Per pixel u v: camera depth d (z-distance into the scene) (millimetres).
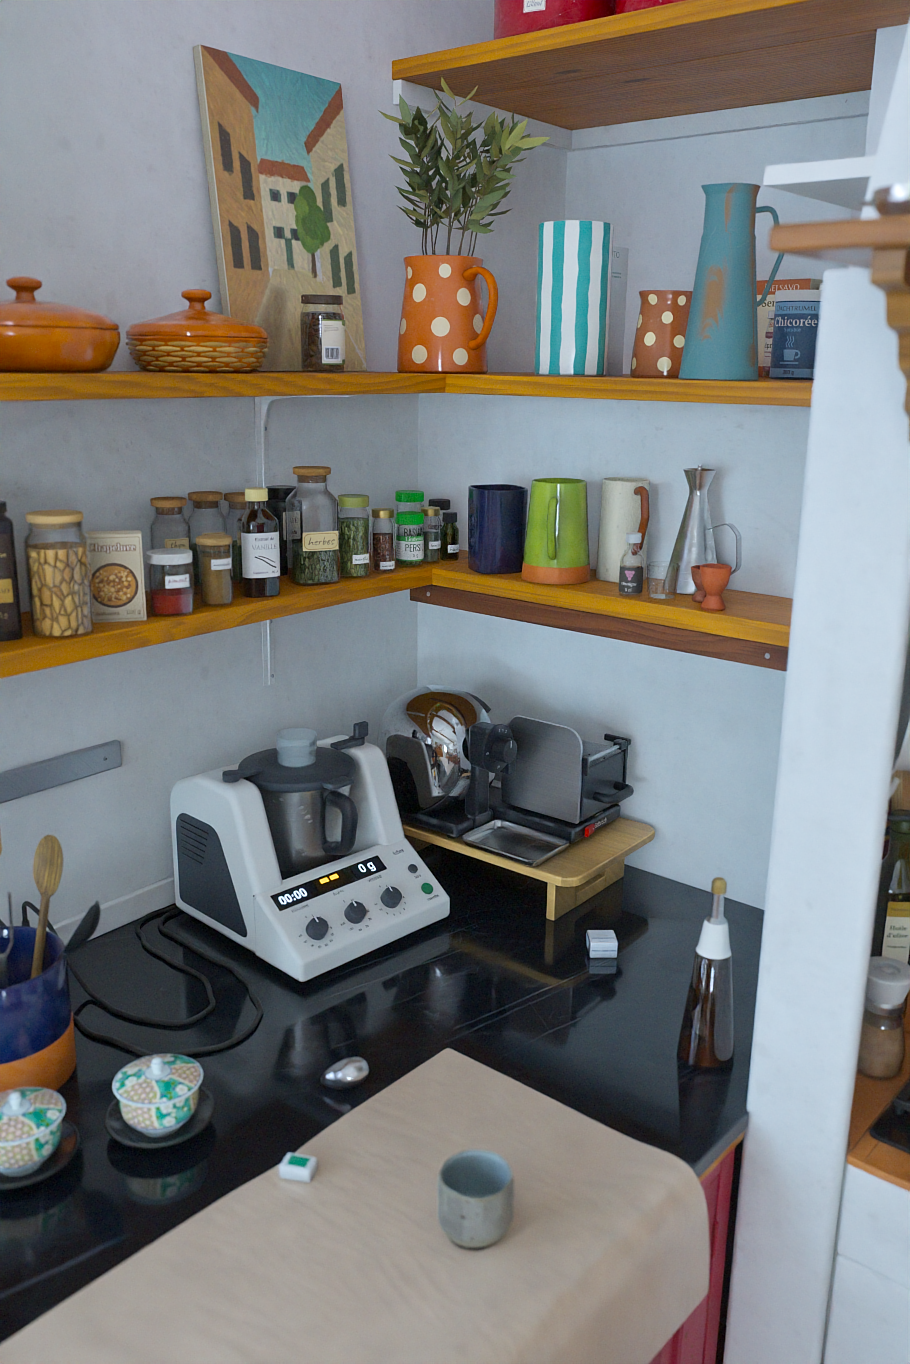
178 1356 1035
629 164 2329
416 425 2185
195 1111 1355
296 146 1798
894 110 1106
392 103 1989
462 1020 1571
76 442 1617
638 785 2023
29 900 1686
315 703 2097
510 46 1811
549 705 2116
